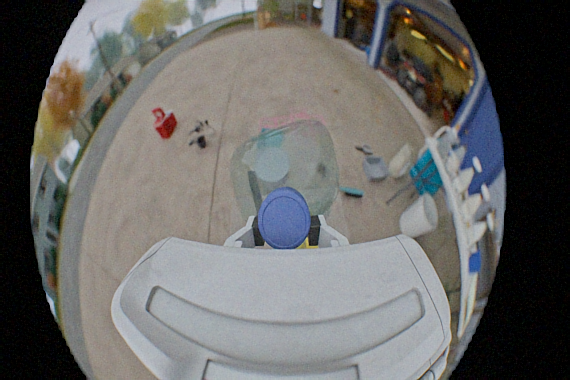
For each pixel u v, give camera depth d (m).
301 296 0.050
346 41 4.053
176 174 1.419
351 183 1.192
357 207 1.091
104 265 0.923
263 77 2.166
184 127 1.785
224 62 2.856
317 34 4.253
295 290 0.053
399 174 1.075
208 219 1.167
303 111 1.658
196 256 0.072
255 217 0.123
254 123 1.619
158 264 0.063
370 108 1.691
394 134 1.445
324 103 1.725
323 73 2.181
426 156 0.832
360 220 1.041
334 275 0.056
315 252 0.070
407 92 2.190
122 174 1.620
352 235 1.000
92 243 1.059
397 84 2.323
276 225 0.097
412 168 1.092
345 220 0.531
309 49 2.953
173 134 1.761
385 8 1.040
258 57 2.732
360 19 3.522
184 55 4.861
